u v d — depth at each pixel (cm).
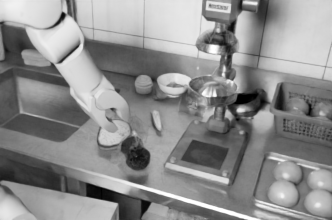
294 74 123.5
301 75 122.8
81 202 93.3
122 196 176.5
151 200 91.1
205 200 87.2
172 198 88.5
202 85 90.5
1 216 70.4
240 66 127.4
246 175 95.5
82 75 71.5
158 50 137.3
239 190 90.6
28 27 64.7
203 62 131.2
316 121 102.8
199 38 83.4
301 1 113.3
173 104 126.0
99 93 75.1
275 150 105.3
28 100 153.7
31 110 155.5
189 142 103.3
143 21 134.4
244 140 105.4
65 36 65.8
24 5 58.7
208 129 107.2
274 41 121.2
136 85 130.8
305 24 115.7
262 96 128.9
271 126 116.2
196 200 87.1
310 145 108.1
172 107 124.3
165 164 95.3
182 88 126.0
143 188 90.5
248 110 114.1
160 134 110.2
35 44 66.5
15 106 154.5
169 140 107.7
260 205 84.7
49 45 64.6
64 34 65.7
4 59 152.9
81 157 99.5
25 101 154.5
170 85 129.4
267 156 101.1
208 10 79.2
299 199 87.4
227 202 86.9
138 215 178.2
